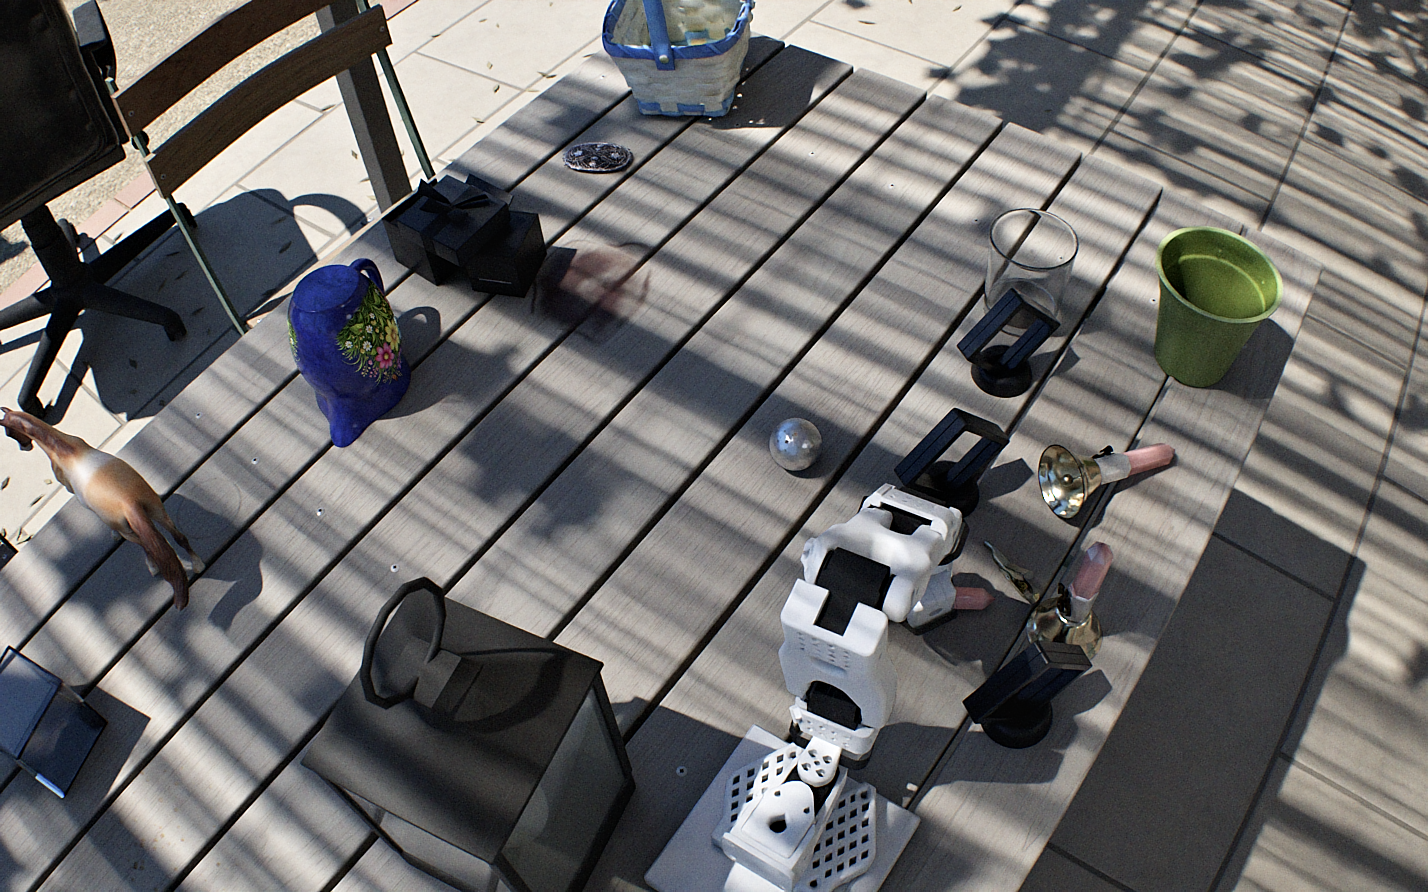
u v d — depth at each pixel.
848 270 1.049
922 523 0.643
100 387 2.094
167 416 1.012
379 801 0.563
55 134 1.652
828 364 0.979
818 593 0.541
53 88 1.585
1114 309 0.995
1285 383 1.853
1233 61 2.483
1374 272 2.010
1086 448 0.903
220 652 0.850
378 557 0.895
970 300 1.017
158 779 0.783
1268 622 1.577
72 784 0.782
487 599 0.863
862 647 0.525
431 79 2.633
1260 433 1.792
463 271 1.092
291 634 0.856
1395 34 2.592
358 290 0.914
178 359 2.117
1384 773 1.396
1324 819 1.372
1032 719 0.748
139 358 2.132
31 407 1.999
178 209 1.355
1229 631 1.576
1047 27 2.589
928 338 0.989
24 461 1.993
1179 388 0.933
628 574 0.867
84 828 0.762
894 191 1.114
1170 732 1.491
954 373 0.962
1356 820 1.361
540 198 1.150
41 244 2.009
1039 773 0.740
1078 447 0.904
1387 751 1.416
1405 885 1.284
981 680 0.787
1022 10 2.642
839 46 2.572
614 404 0.972
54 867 0.745
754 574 0.861
